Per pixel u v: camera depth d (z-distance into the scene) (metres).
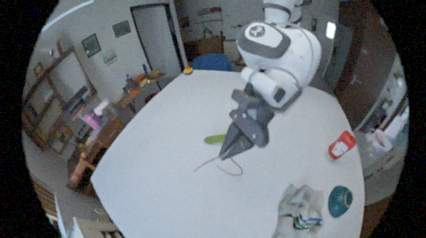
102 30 0.682
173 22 1.783
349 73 1.160
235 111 0.231
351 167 0.237
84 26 0.391
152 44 2.460
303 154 0.373
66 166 0.459
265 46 0.148
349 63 1.093
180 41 2.218
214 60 1.933
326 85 2.208
